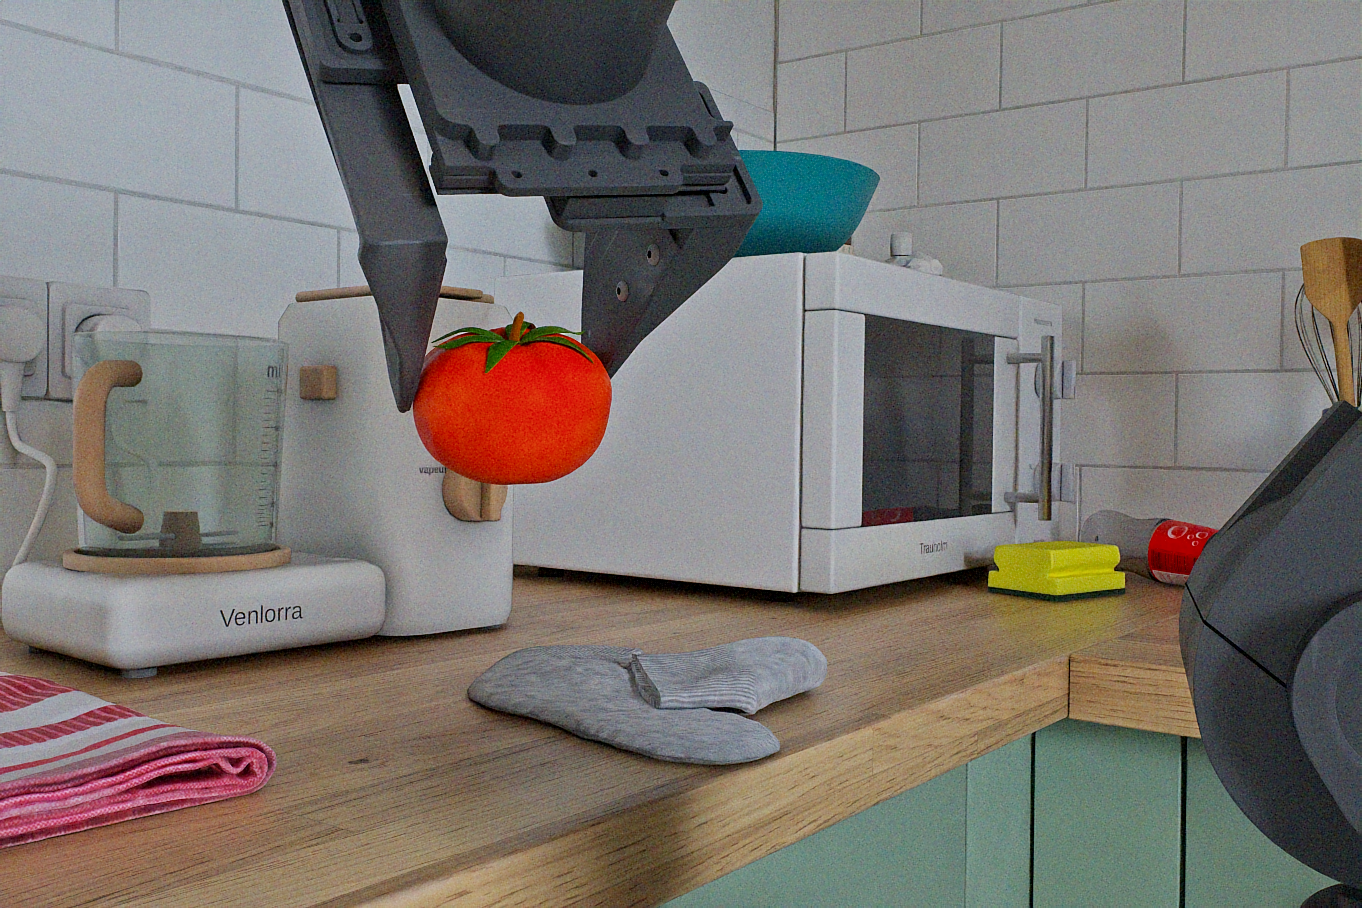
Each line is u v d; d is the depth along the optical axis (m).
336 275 1.109
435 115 0.308
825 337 0.963
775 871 0.606
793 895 0.619
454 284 1.217
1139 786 0.812
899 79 1.550
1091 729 0.830
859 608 0.992
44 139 0.907
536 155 0.318
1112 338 1.398
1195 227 1.348
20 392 0.861
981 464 1.189
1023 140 1.458
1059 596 1.052
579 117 0.323
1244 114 1.320
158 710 0.606
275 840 0.419
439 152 0.308
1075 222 1.423
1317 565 0.204
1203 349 1.343
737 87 1.600
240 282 1.034
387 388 0.802
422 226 0.317
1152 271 1.374
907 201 1.544
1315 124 1.281
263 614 0.724
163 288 0.981
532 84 0.318
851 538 0.981
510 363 0.363
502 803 0.463
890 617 0.946
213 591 0.703
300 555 0.814
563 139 0.316
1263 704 0.207
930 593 1.093
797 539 0.980
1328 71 1.274
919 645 0.823
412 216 0.317
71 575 0.709
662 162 0.333
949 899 0.759
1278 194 1.301
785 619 0.928
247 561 0.731
